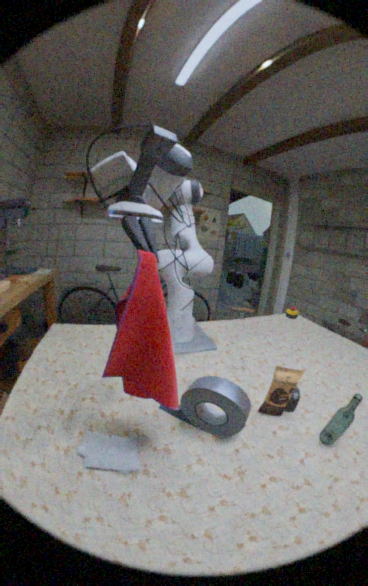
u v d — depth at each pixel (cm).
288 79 65.7
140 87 90.5
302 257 259.4
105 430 29.7
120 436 29.4
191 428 36.0
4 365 56.7
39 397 30.0
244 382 55.8
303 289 257.7
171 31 30.0
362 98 46.3
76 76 52.0
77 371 46.9
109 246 191.3
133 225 24.3
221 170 224.8
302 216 254.5
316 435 30.4
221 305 367.9
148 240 24.5
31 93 41.3
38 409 26.1
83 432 26.6
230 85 88.9
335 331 174.5
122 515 9.3
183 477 21.8
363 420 29.5
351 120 78.5
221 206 238.1
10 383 57.1
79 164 150.3
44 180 135.3
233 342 83.8
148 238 24.6
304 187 243.5
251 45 40.1
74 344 60.7
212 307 269.0
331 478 15.4
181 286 72.5
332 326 177.4
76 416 30.3
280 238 297.5
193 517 11.9
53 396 33.0
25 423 19.6
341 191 184.8
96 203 169.5
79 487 12.0
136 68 64.9
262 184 257.8
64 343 59.1
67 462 16.6
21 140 72.2
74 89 67.7
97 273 191.9
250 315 326.7
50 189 142.5
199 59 57.9
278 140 163.4
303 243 256.7
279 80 70.1
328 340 87.7
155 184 35.9
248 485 19.6
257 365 66.1
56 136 122.8
